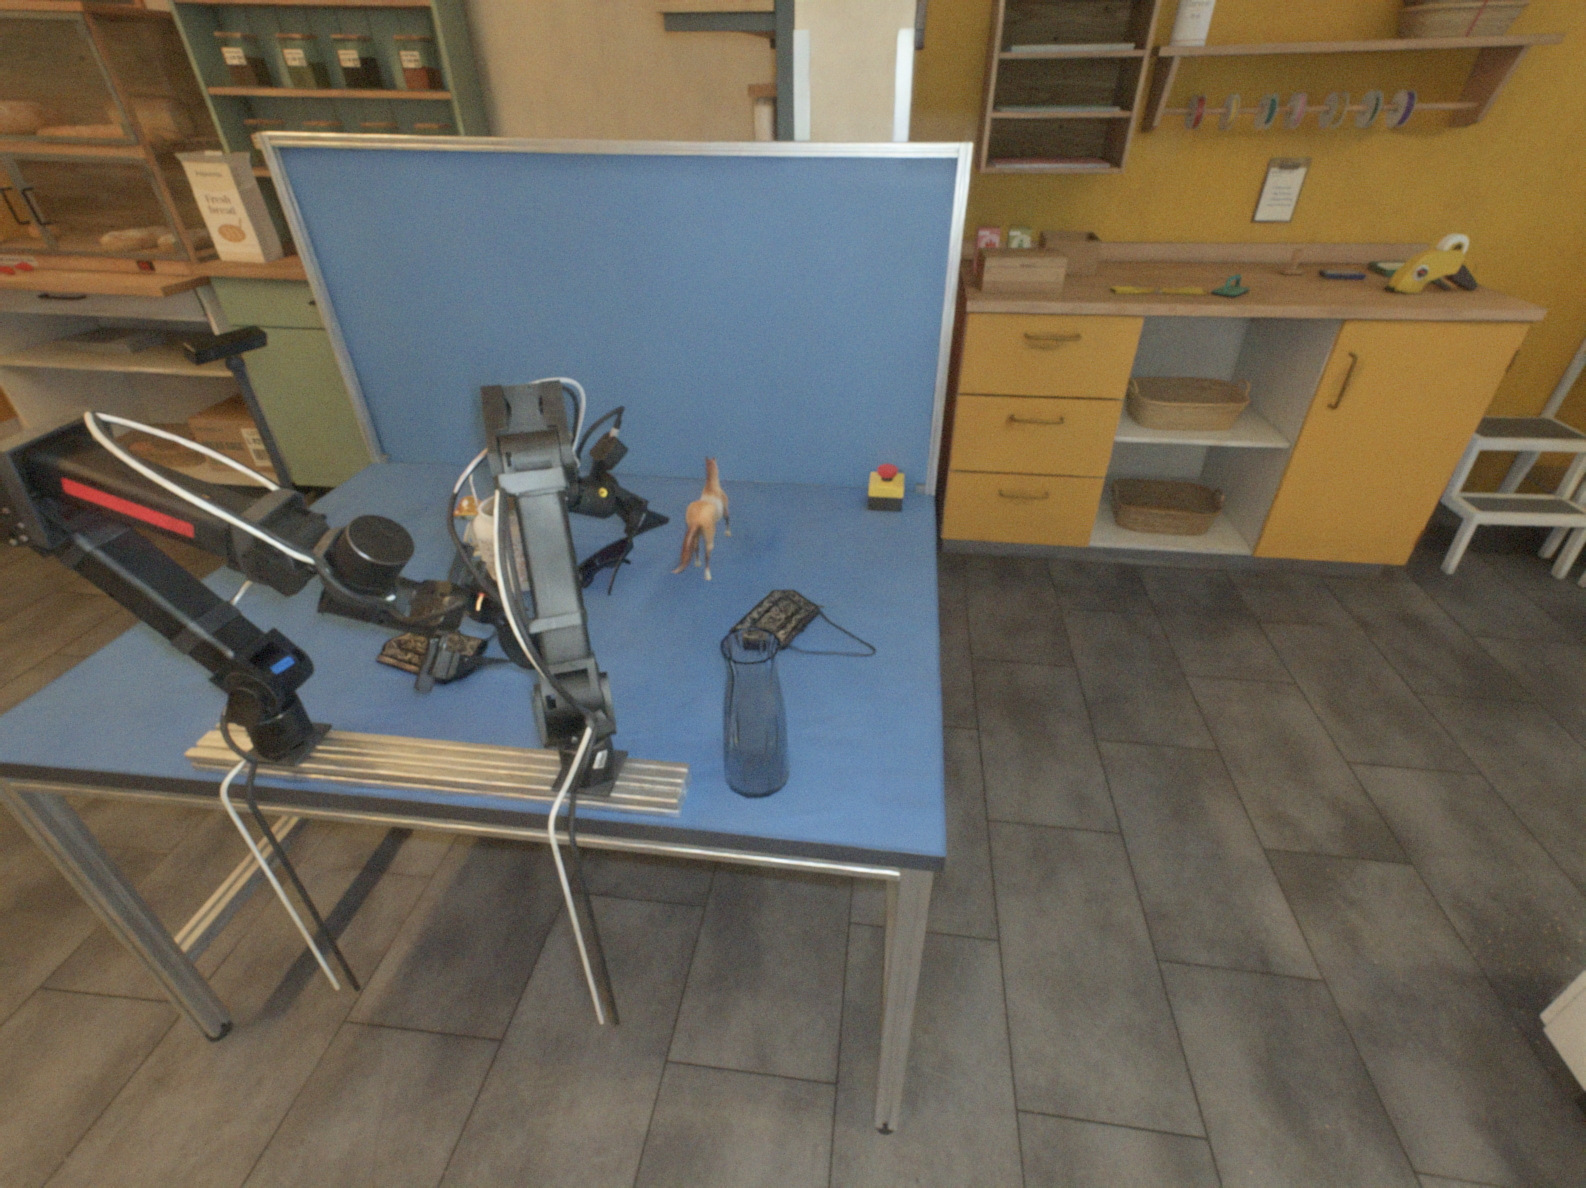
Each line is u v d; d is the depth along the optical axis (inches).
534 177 54.31
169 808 72.19
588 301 58.56
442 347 62.17
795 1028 55.19
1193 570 106.02
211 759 37.36
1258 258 103.04
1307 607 98.60
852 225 53.28
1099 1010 56.29
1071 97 96.26
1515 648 91.60
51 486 29.66
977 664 89.14
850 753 38.79
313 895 64.41
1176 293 89.17
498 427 32.47
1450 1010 56.60
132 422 30.78
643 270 56.77
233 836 69.47
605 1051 53.99
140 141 96.46
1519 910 63.30
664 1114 50.76
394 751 37.41
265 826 36.18
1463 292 88.24
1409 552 98.77
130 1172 48.71
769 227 54.04
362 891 64.66
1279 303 85.35
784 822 35.21
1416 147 95.40
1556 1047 51.12
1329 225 100.78
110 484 29.26
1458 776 75.08
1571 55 89.43
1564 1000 50.88
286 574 29.79
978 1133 49.85
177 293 104.66
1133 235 103.97
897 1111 47.84
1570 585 102.67
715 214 54.05
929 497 62.51
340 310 61.61
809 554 55.06
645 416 63.13
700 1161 48.62
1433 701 83.92
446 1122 50.54
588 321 59.41
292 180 56.66
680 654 45.51
